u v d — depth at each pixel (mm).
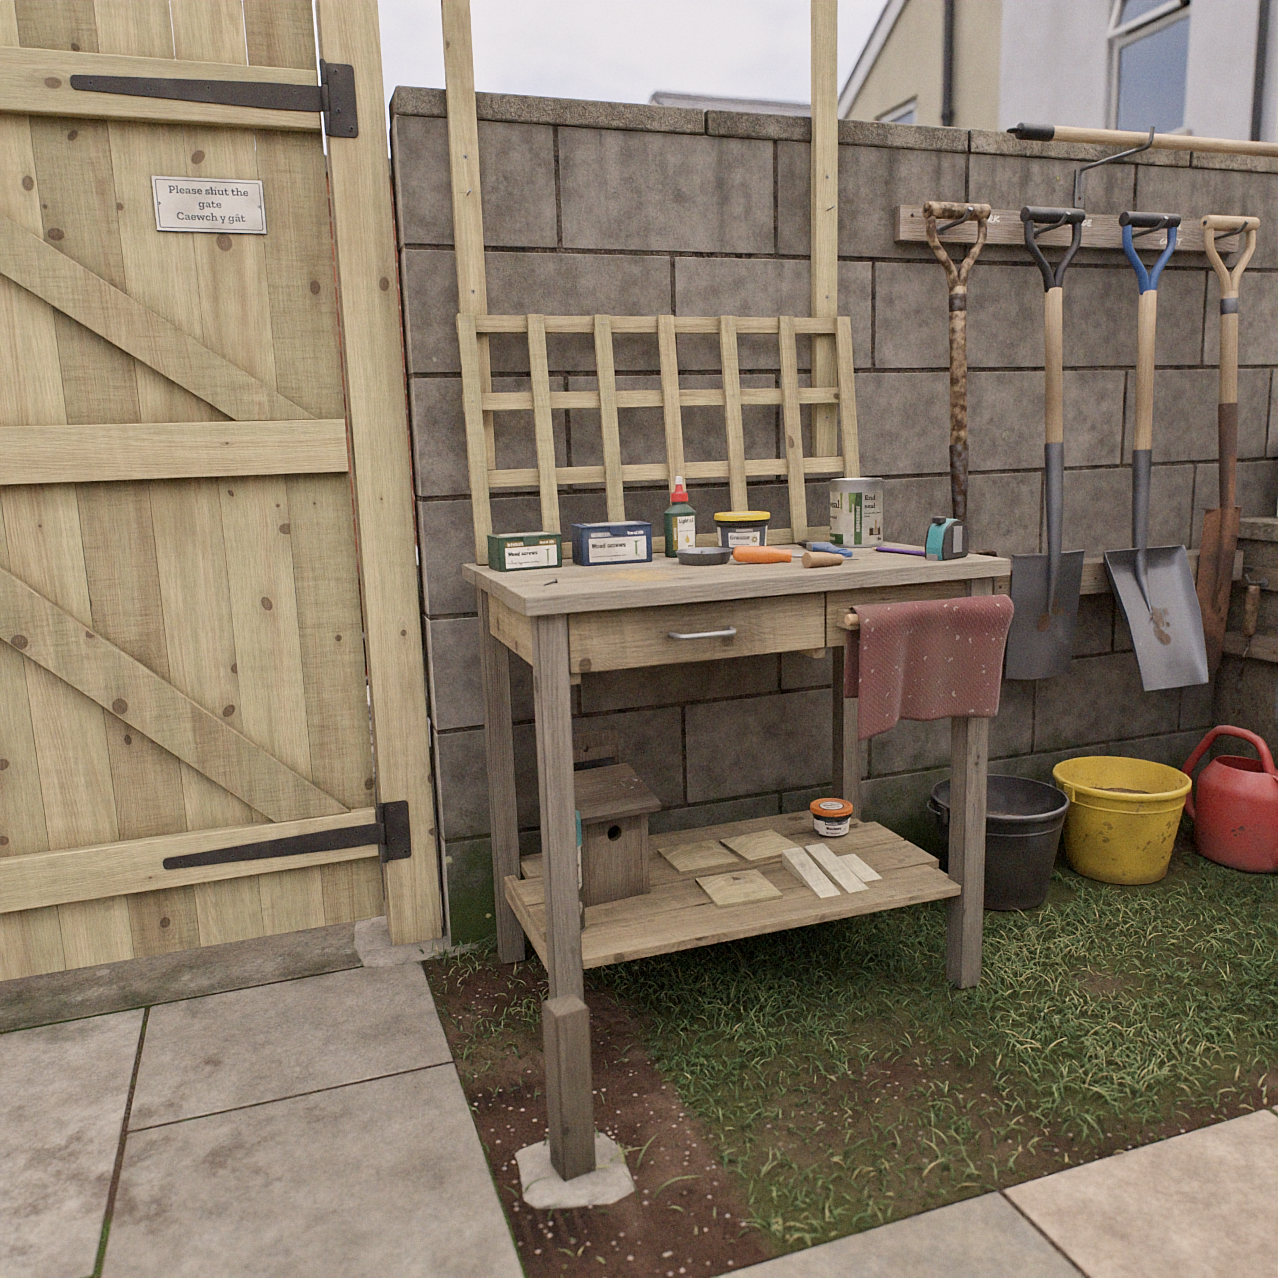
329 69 1867
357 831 2100
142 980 2072
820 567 1773
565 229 2007
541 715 1590
